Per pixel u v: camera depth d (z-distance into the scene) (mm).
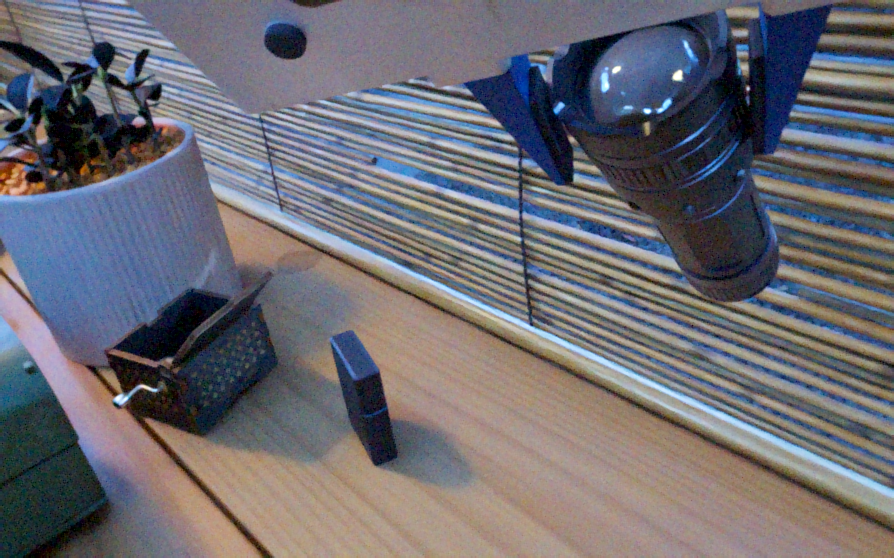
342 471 334
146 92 423
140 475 348
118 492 340
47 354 450
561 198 326
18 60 922
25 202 369
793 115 232
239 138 547
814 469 286
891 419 1281
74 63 386
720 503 294
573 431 338
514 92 131
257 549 305
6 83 1035
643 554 278
